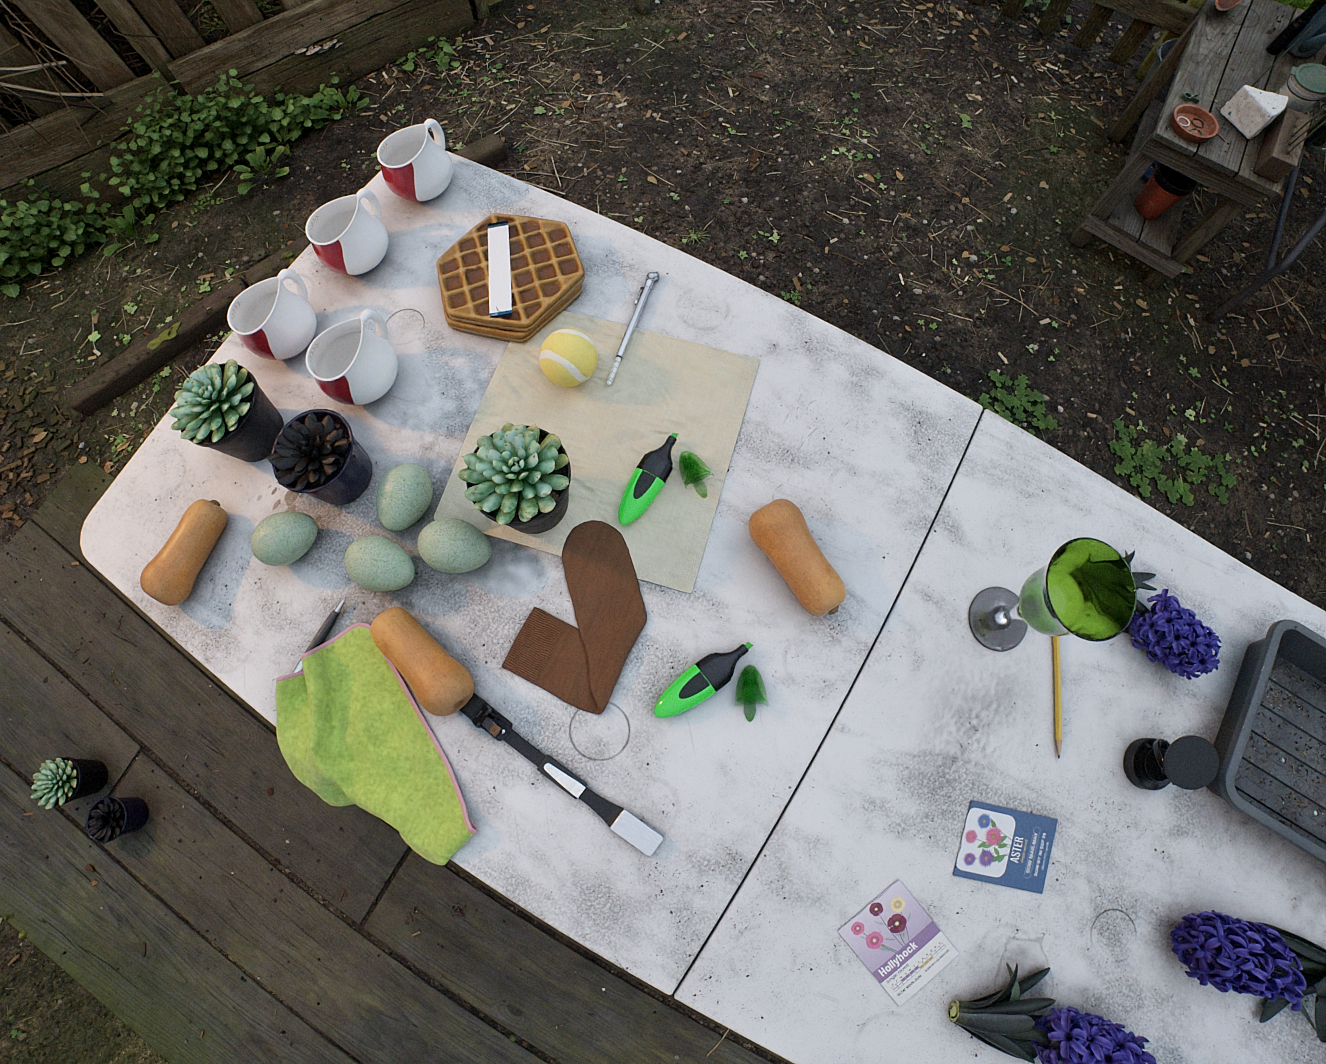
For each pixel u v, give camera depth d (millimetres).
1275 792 625
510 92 1924
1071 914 591
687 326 795
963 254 1736
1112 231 1634
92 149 1643
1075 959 577
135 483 727
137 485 727
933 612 691
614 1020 1167
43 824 1251
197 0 1545
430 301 805
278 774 1303
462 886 1245
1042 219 1794
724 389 767
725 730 653
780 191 1794
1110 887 599
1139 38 1921
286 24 1684
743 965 581
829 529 718
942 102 1940
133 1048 1130
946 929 590
